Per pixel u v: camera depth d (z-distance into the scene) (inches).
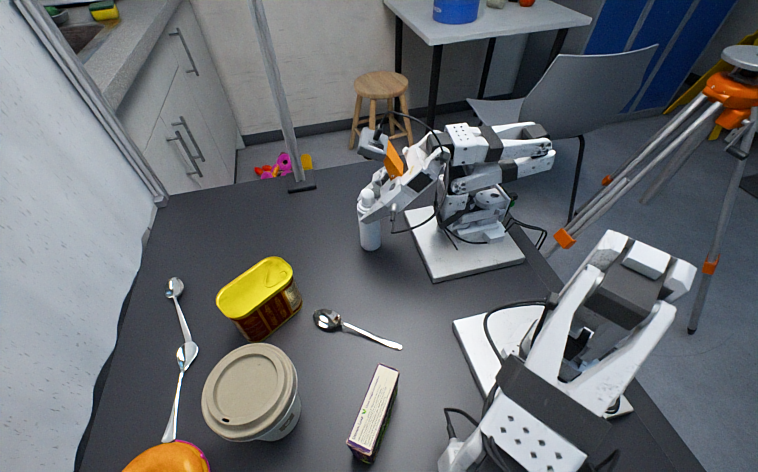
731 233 59.72
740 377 43.24
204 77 60.15
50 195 16.29
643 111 85.14
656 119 86.68
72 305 16.16
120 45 32.35
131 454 14.86
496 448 8.12
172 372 17.28
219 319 19.28
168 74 43.17
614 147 78.88
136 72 31.17
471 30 51.81
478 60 83.43
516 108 57.46
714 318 48.87
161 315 19.59
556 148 79.43
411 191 17.45
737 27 85.90
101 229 19.23
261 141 84.99
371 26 71.69
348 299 19.88
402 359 17.32
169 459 13.37
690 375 43.62
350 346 17.90
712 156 75.19
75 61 18.96
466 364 17.03
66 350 15.66
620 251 8.13
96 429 15.59
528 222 63.31
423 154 17.48
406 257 21.89
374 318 18.97
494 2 58.44
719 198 65.92
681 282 7.51
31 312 14.13
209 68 65.17
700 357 45.14
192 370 17.32
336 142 84.60
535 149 16.48
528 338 12.78
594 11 63.32
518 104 58.36
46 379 14.29
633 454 14.21
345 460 14.43
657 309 7.54
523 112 43.76
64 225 16.83
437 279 20.12
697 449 38.15
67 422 14.76
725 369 43.98
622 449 14.34
